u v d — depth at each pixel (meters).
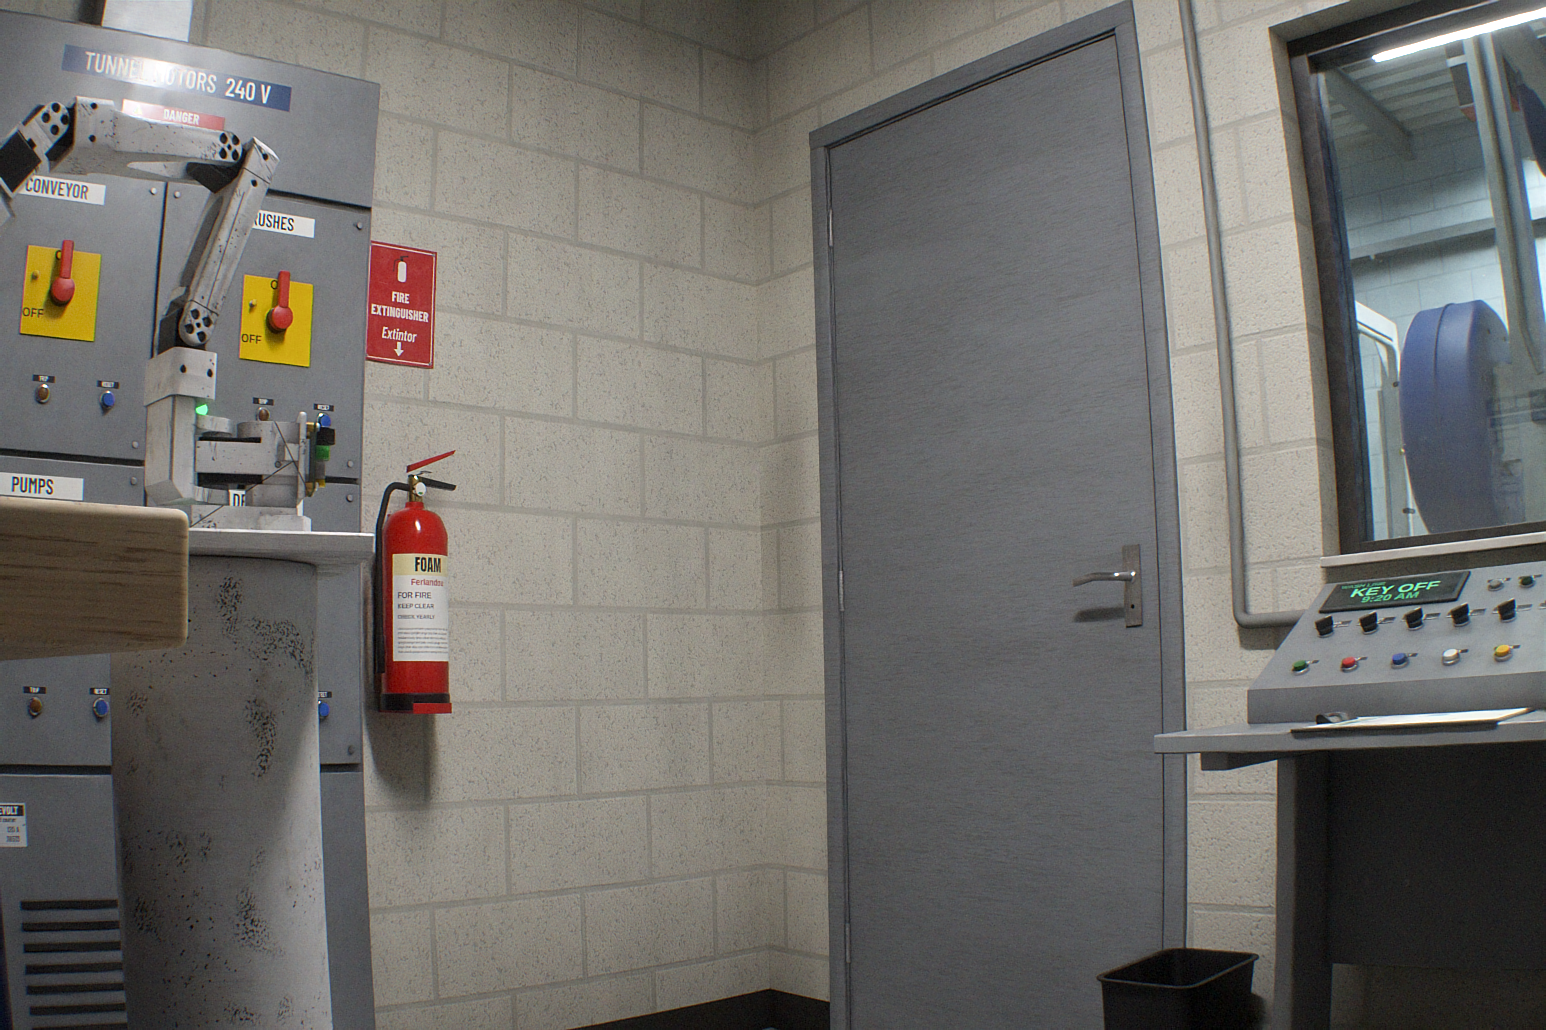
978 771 2.909
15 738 1.963
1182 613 2.526
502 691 2.943
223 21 2.579
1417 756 1.970
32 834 1.964
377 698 2.731
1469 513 3.131
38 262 2.049
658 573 3.270
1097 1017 2.611
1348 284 2.413
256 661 0.755
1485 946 1.834
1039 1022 2.725
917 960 3.008
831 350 3.327
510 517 2.999
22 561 0.327
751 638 3.454
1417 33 2.258
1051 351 2.814
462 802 2.845
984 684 2.912
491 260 3.018
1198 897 2.452
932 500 3.059
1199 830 2.464
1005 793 2.847
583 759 3.072
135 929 0.725
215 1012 0.714
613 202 3.273
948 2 3.075
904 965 3.038
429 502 2.860
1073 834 2.700
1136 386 2.642
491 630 2.938
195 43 2.532
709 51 3.537
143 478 2.175
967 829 2.922
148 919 0.720
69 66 2.098
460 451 2.924
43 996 1.934
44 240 2.062
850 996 3.170
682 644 3.300
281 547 0.740
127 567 0.350
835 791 3.227
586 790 3.069
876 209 3.240
